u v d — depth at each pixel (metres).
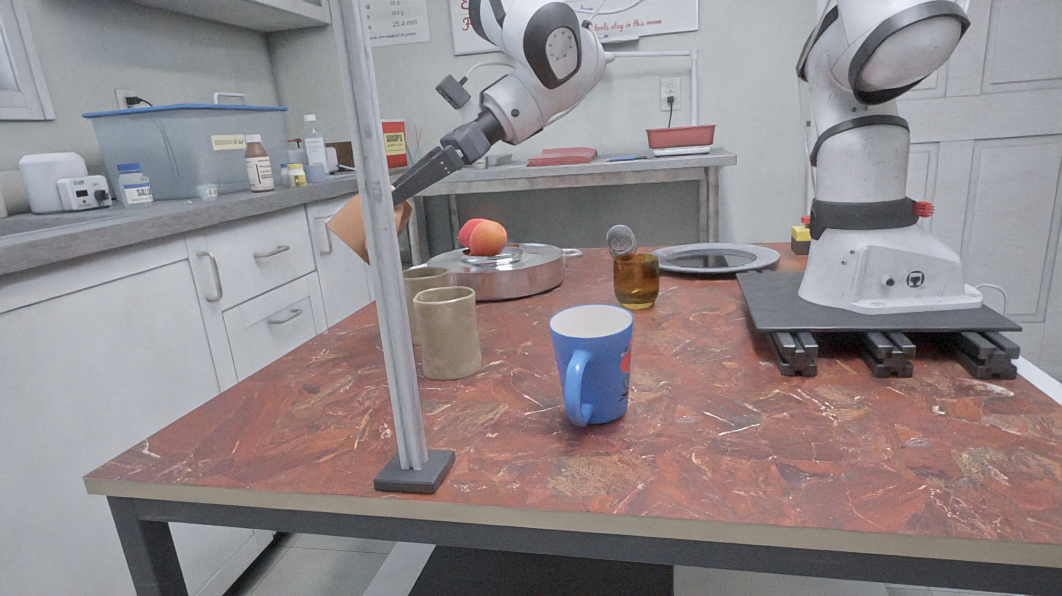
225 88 2.247
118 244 1.043
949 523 0.462
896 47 0.677
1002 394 0.653
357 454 0.633
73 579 0.983
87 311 1.016
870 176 0.781
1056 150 1.974
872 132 0.776
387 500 0.552
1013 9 1.887
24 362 0.913
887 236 0.796
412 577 1.133
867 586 1.028
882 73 0.707
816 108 0.834
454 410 0.717
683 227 2.400
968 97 1.975
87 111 1.698
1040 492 0.489
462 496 0.545
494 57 2.347
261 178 1.541
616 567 0.915
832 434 0.600
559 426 0.659
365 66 0.476
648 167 1.802
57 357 0.964
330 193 1.727
